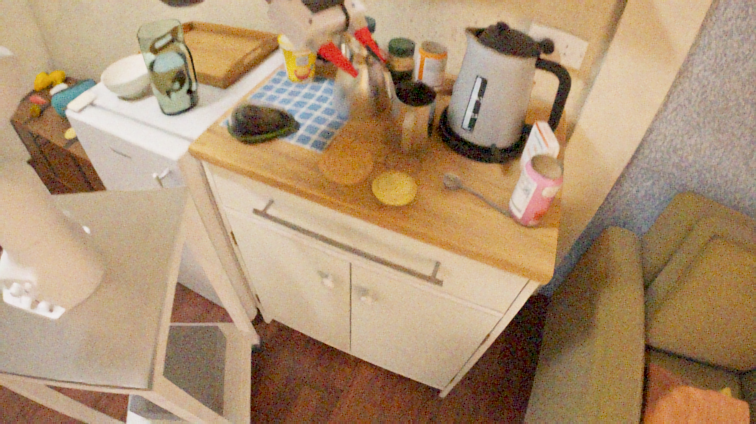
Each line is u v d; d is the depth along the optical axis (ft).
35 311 1.583
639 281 2.769
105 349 1.544
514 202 1.983
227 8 3.560
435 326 2.800
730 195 2.620
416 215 2.061
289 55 2.643
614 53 2.370
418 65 2.657
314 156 2.336
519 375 4.116
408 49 2.671
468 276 2.208
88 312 1.660
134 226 2.052
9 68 1.151
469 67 2.114
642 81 2.396
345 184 2.191
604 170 3.046
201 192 2.769
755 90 2.002
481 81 2.072
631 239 3.064
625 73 2.424
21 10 4.768
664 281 2.576
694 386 2.387
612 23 2.293
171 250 1.967
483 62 2.009
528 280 2.045
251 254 3.236
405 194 2.108
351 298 3.020
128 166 2.852
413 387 4.032
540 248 1.940
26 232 1.328
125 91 2.696
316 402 3.872
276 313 4.067
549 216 2.091
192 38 3.528
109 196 2.194
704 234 2.224
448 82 2.983
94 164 3.213
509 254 1.910
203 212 2.867
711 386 2.582
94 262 1.768
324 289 3.105
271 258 3.116
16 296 1.524
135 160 2.713
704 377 2.652
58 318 1.591
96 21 4.482
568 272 4.174
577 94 2.788
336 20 1.571
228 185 2.604
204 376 3.012
